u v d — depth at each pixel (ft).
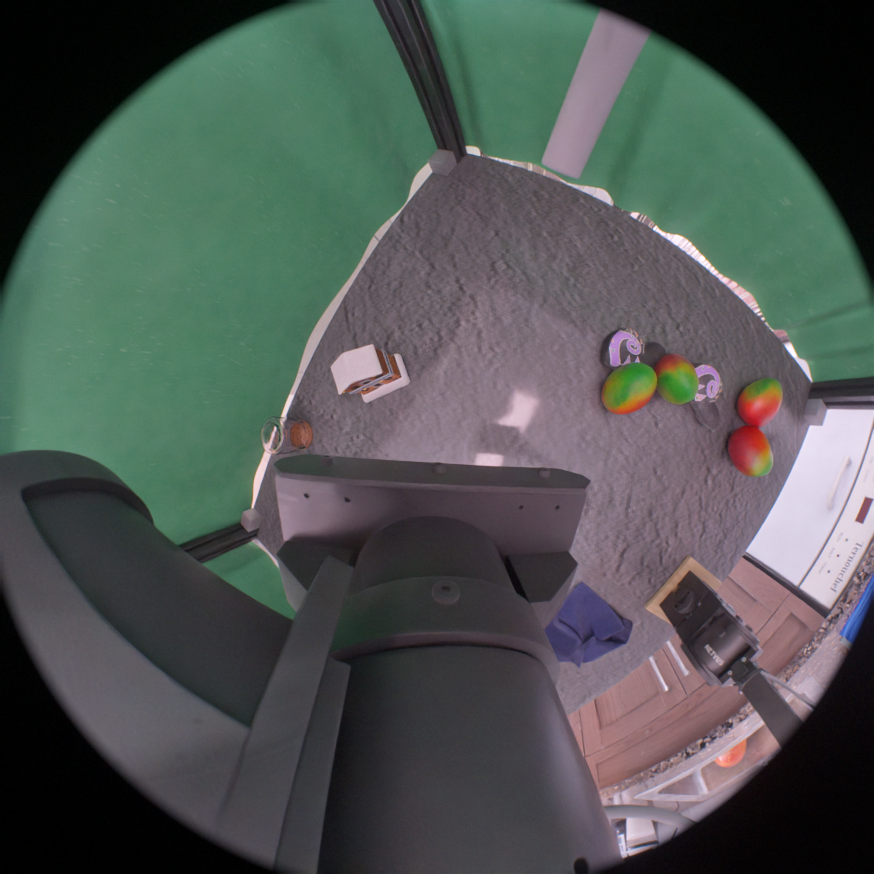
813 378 0.712
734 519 0.992
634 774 0.881
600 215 1.070
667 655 1.661
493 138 1.012
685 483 1.087
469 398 1.363
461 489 0.262
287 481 0.281
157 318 0.685
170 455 1.025
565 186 1.095
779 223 0.380
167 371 0.829
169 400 0.897
